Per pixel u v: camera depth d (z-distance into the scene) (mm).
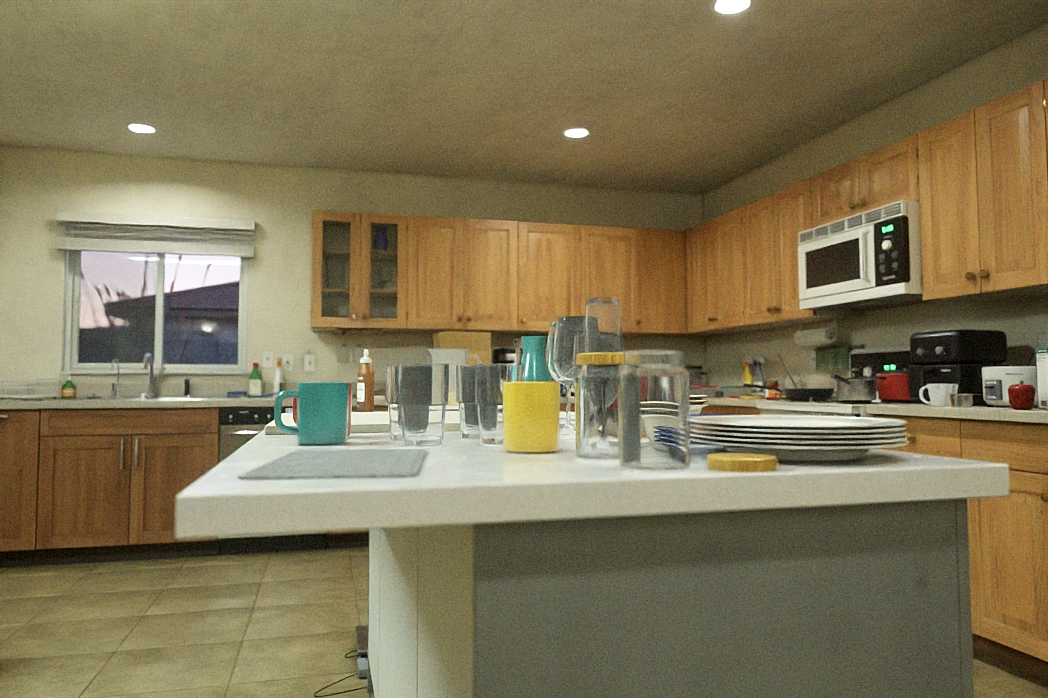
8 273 4665
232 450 4370
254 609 3359
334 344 5150
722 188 5660
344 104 4015
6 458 4084
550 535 762
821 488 813
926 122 3737
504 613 746
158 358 4912
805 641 831
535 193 5587
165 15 3040
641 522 789
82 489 4171
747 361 5131
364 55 3415
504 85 3762
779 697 819
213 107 4055
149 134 4493
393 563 1631
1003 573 2598
